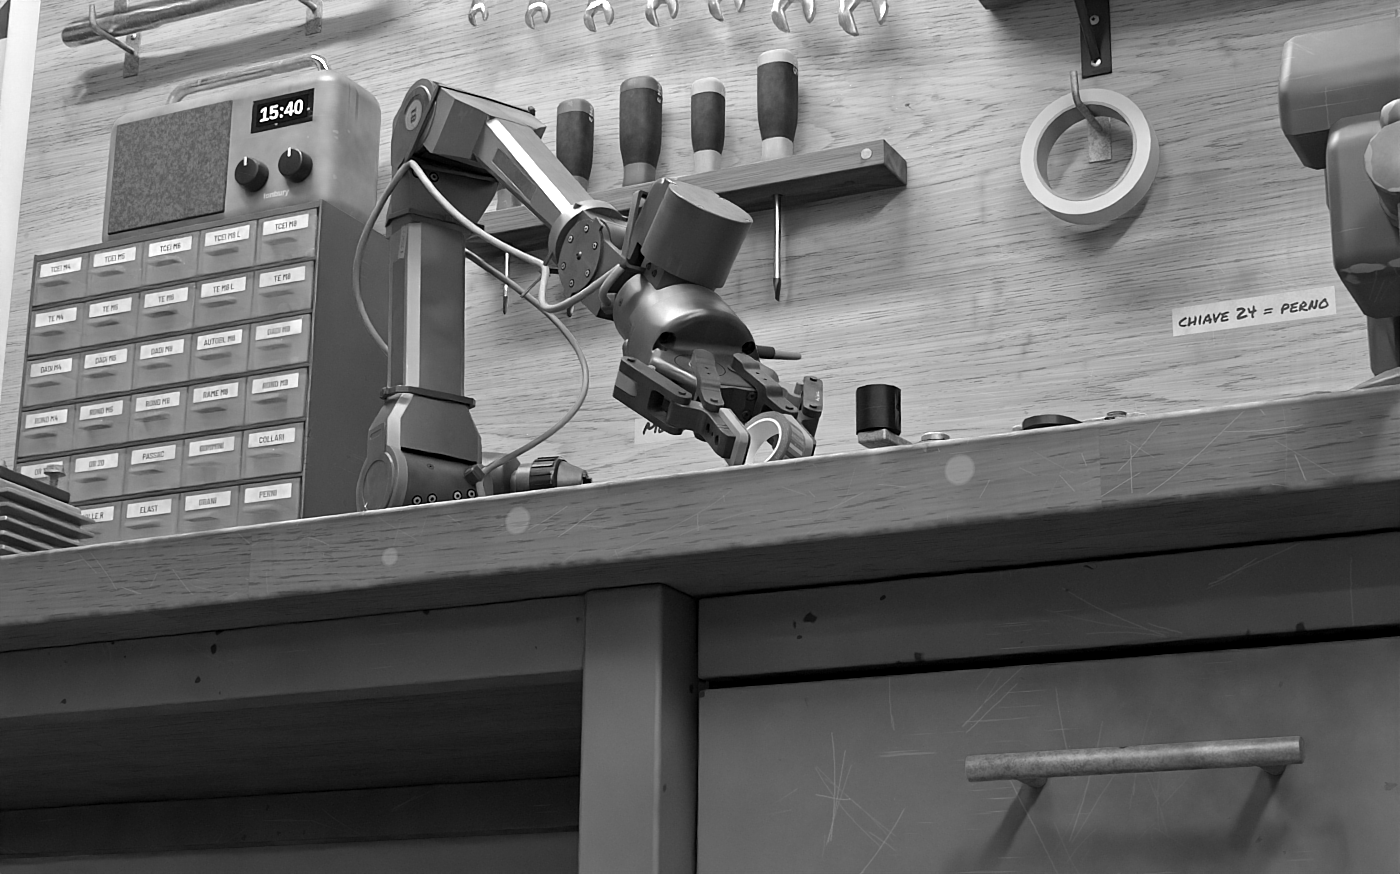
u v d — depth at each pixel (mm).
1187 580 1071
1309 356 1684
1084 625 1088
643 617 1159
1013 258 1812
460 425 1723
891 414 1130
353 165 2041
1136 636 1075
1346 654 1028
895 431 1134
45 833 2041
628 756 1143
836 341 1864
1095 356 1759
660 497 1117
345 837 1898
